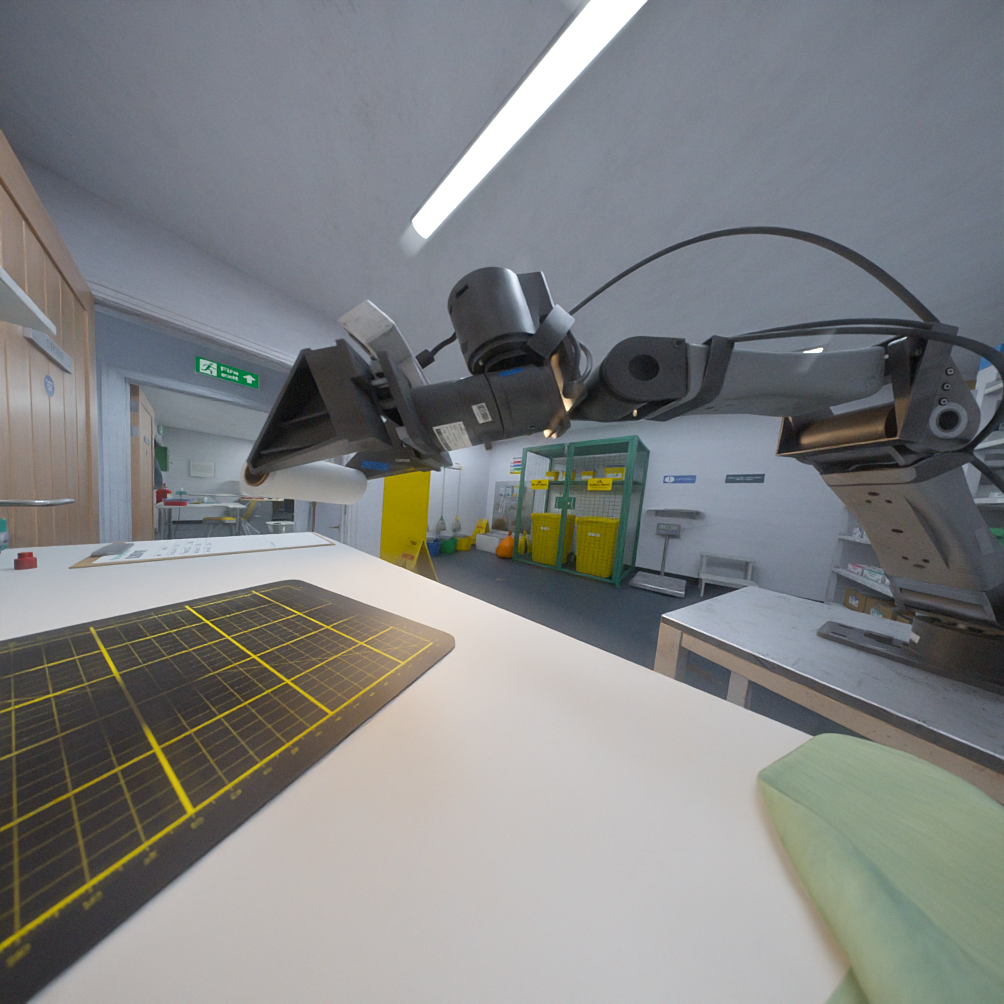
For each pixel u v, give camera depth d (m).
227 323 1.179
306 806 0.099
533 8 0.523
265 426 0.141
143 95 0.668
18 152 0.799
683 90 0.616
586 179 0.793
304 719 0.135
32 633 0.199
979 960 0.070
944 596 0.250
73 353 0.790
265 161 0.790
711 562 2.561
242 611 0.248
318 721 0.134
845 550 2.031
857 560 1.994
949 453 0.202
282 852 0.086
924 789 0.111
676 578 2.745
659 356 0.174
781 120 0.654
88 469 0.898
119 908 0.072
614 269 1.090
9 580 0.296
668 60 0.575
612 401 0.188
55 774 0.104
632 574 2.908
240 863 0.083
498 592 2.123
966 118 0.636
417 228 0.926
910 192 0.784
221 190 0.874
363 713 0.140
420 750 0.123
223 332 1.163
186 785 0.102
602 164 0.757
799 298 1.188
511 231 0.958
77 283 0.792
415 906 0.076
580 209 0.875
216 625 0.221
